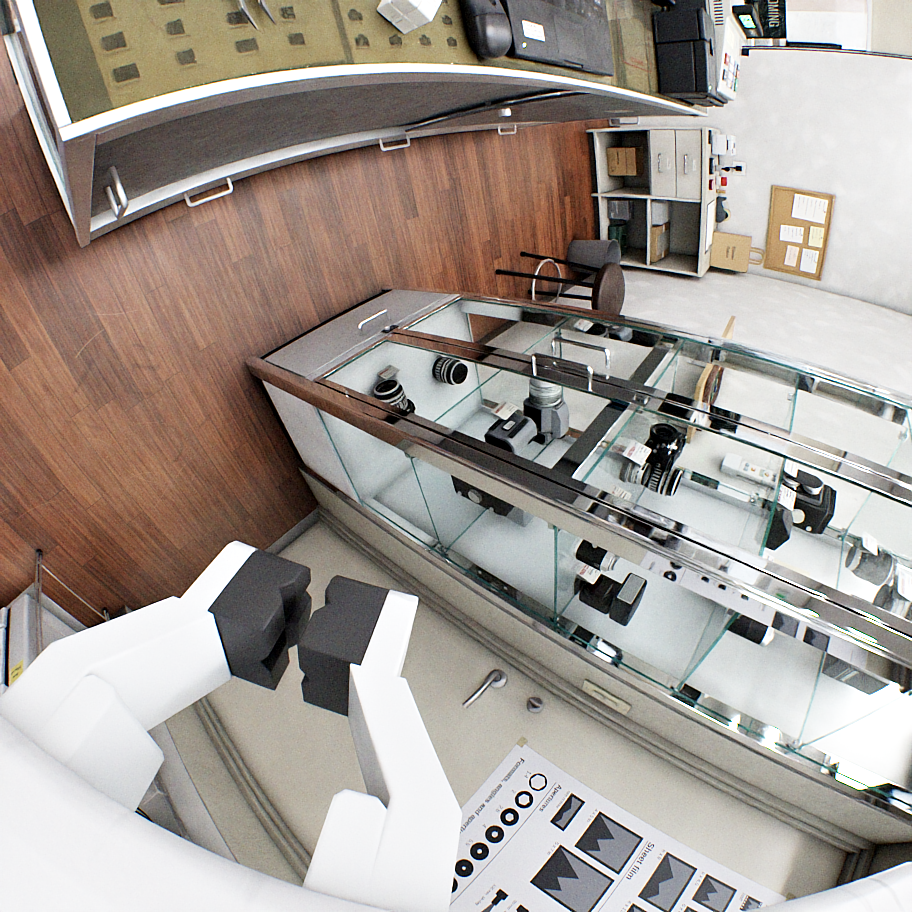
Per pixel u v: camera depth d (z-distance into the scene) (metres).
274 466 1.359
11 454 0.696
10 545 0.728
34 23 0.097
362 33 0.257
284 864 0.605
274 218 1.051
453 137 1.393
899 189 1.247
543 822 0.694
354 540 1.414
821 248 1.779
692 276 2.261
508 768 0.808
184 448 1.091
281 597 0.057
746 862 0.502
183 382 1.029
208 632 0.051
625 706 0.744
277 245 1.094
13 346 0.639
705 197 1.813
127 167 0.351
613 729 0.821
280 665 0.060
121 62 0.150
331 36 0.242
